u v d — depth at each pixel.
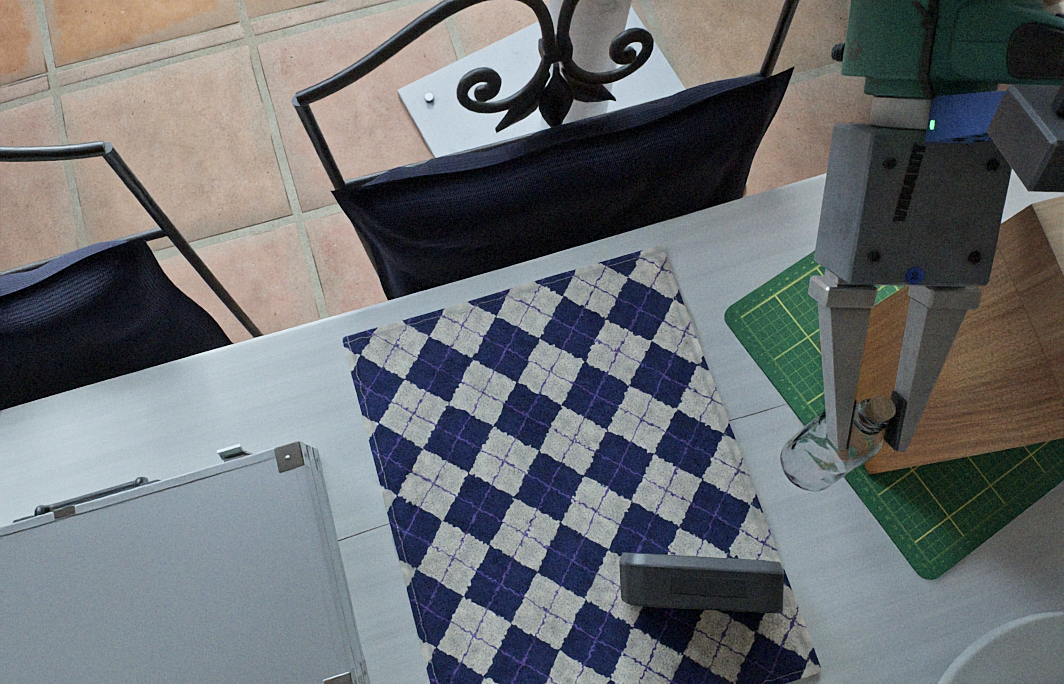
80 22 1.720
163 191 1.628
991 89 0.396
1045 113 0.300
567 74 0.744
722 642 0.697
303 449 0.681
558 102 0.770
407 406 0.744
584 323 0.764
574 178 0.765
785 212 0.797
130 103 1.674
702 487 0.728
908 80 0.397
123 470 0.734
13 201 1.622
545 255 0.856
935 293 0.442
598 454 0.734
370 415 0.742
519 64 1.688
